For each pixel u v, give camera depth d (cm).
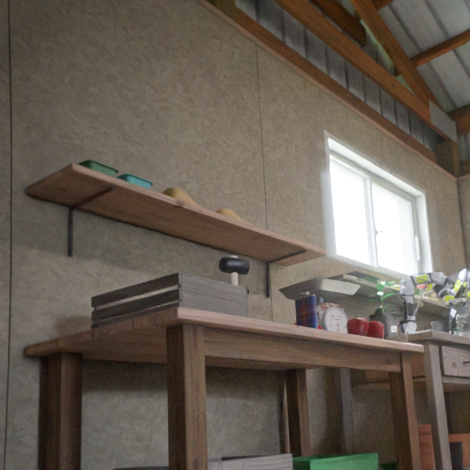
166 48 262.8
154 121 249.7
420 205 450.3
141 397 221.2
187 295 166.4
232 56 297.5
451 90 507.0
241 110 295.8
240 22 333.9
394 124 467.0
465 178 501.6
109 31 240.0
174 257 245.2
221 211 249.7
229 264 228.3
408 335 280.8
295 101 334.6
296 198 319.8
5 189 195.2
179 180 254.9
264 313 283.4
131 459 213.8
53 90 215.5
